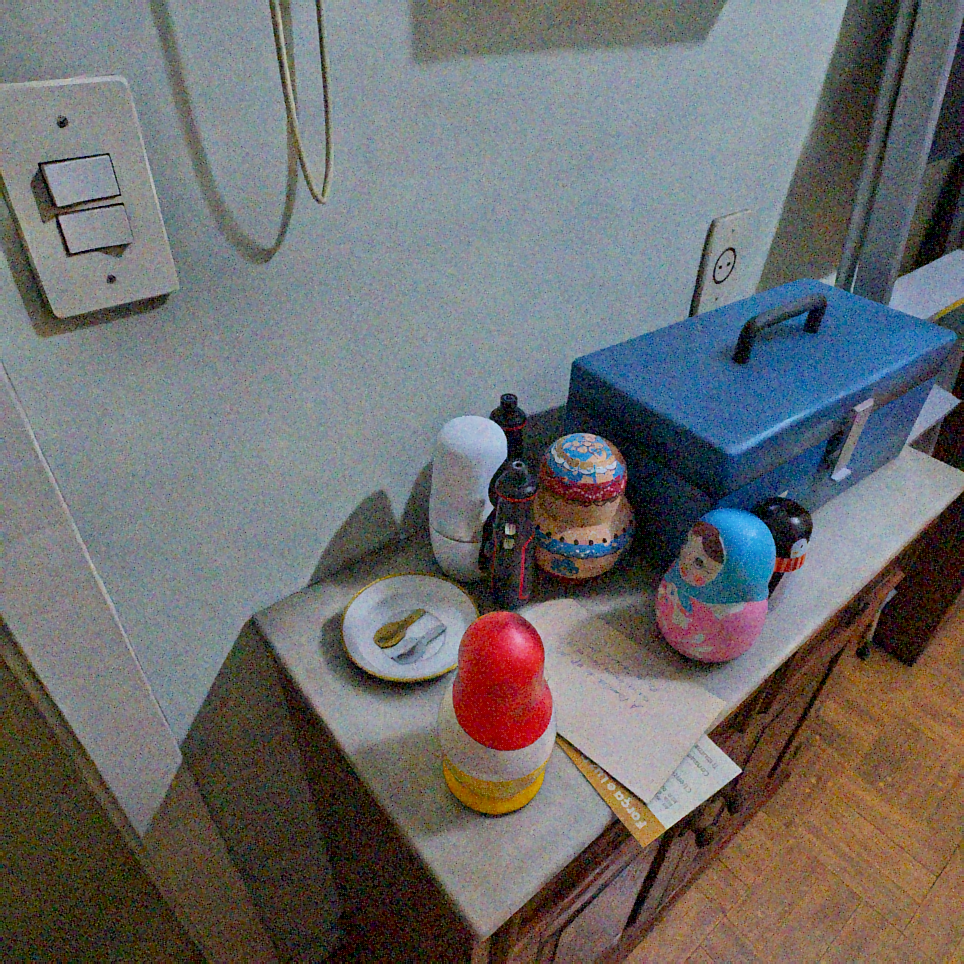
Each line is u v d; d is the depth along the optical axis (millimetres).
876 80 848
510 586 594
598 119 586
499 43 489
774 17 666
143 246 399
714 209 762
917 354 684
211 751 672
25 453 410
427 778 492
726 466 548
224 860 760
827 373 645
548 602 626
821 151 848
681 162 685
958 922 1136
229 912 822
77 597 480
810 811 1287
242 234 440
